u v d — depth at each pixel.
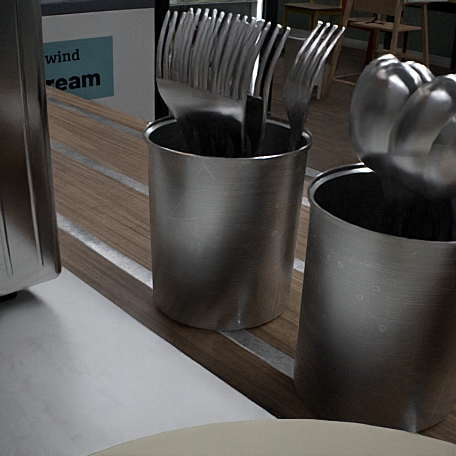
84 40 2.174
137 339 0.323
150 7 2.293
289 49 4.091
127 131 0.761
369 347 0.290
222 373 0.360
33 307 0.345
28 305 0.346
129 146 0.714
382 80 0.263
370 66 0.287
